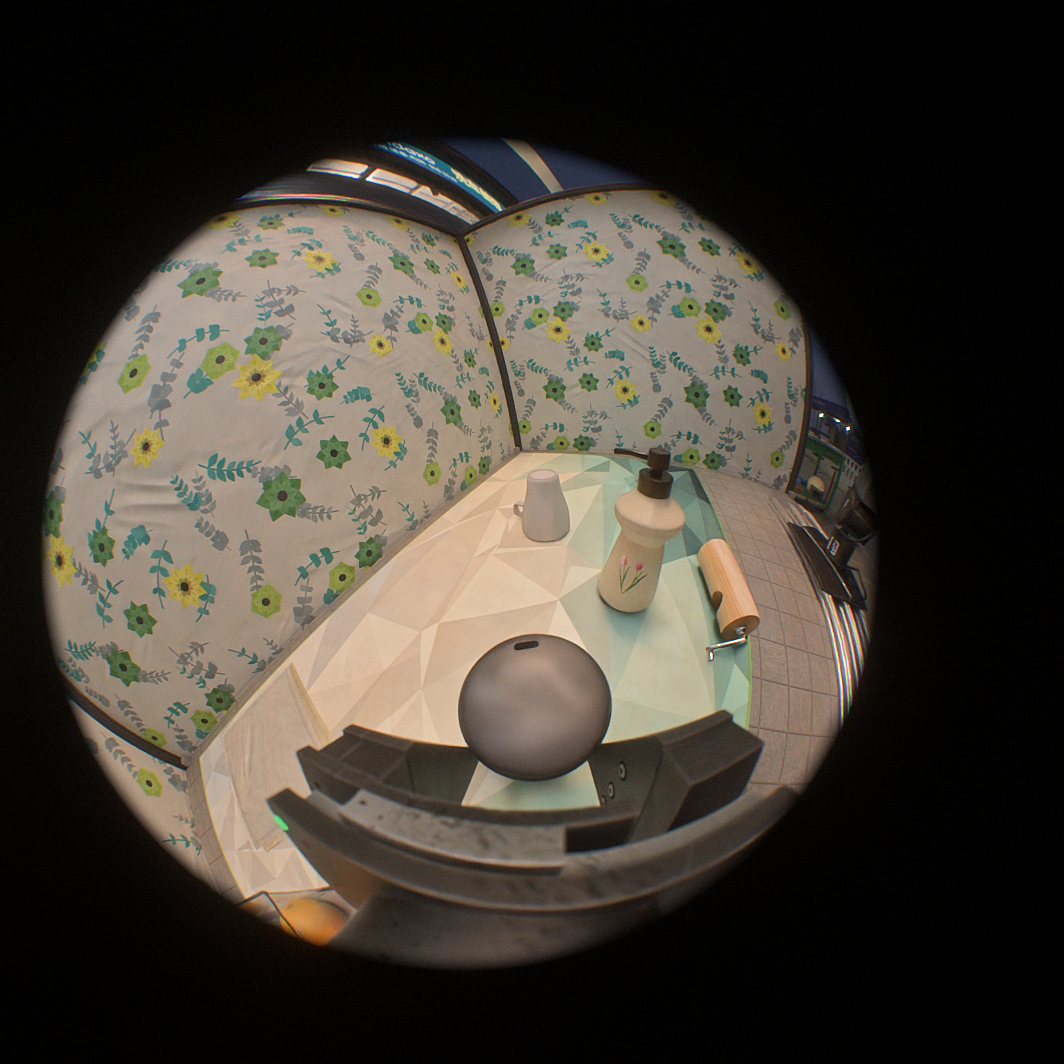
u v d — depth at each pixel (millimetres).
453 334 405
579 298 292
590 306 295
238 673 232
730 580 130
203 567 186
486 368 530
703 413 294
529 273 293
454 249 269
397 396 365
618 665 169
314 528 319
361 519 385
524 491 489
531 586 280
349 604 350
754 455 229
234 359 134
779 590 104
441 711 187
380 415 353
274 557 275
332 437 301
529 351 492
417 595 325
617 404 454
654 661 155
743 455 259
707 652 127
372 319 259
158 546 123
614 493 390
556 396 551
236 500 212
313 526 317
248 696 229
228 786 94
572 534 333
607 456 544
